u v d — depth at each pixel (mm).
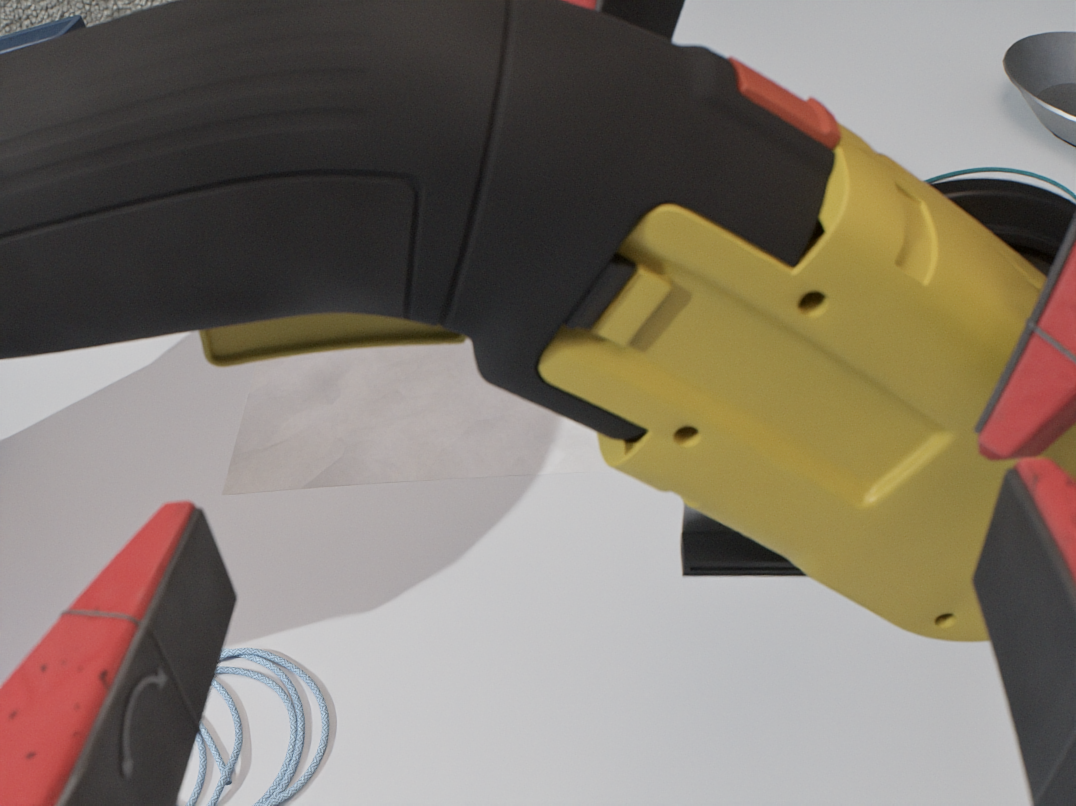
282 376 539
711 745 340
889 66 486
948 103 450
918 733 307
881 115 466
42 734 93
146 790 101
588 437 433
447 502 447
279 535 478
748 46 547
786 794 319
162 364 589
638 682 364
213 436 535
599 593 391
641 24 116
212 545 116
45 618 513
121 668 97
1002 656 78
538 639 392
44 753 91
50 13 1174
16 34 1160
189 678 111
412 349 509
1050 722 67
